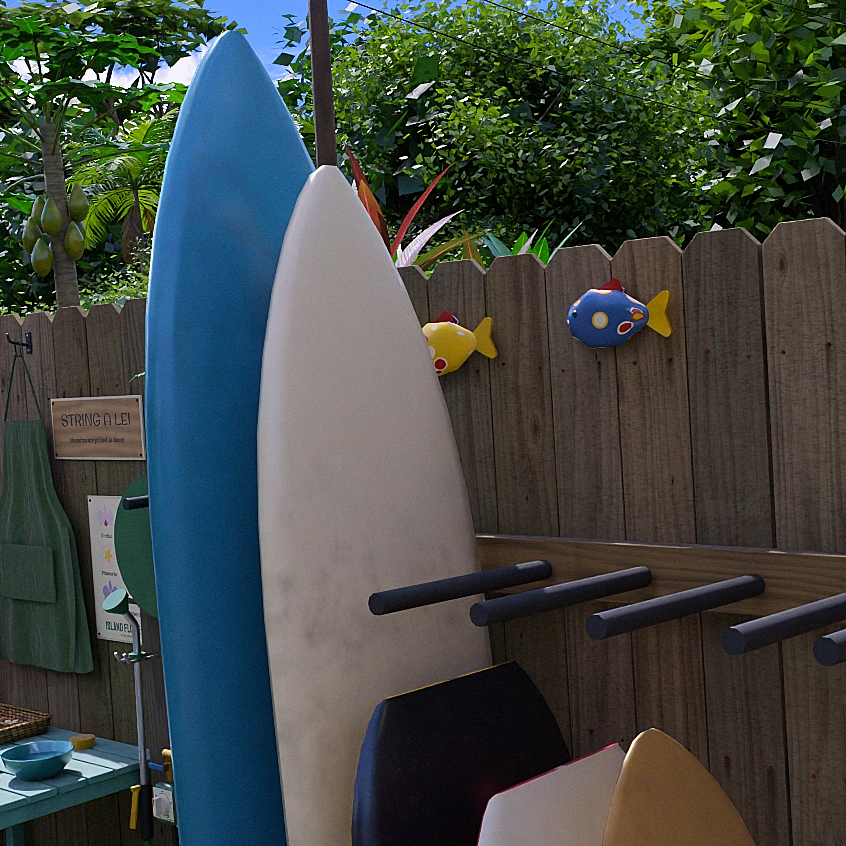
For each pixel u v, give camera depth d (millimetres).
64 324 3472
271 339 2195
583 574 2360
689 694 2334
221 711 2262
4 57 6200
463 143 31070
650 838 1924
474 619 1970
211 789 2243
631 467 2378
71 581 3437
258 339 2369
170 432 2235
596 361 2408
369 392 2305
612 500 2407
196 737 2233
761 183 37439
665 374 2319
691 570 2217
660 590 2259
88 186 46866
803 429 2159
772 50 37517
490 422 2578
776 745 2231
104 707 3477
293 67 46968
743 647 1685
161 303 2253
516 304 2517
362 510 2262
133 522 2934
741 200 38374
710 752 2313
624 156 32588
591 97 29419
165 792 3027
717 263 2237
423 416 2394
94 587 3457
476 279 2576
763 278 2188
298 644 2146
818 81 35873
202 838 2232
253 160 2405
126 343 3308
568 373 2450
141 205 46750
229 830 2261
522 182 30021
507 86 33181
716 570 2187
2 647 3701
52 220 6102
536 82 33556
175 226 2281
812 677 2181
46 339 3531
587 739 2482
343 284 2296
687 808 1999
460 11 32450
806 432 2156
